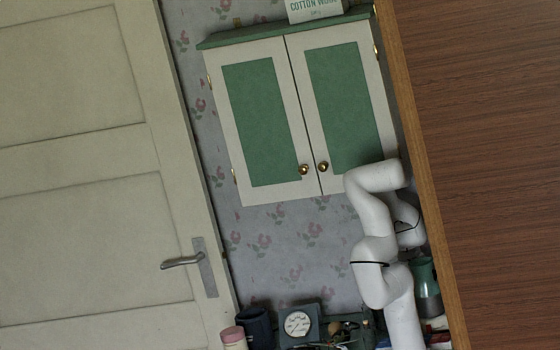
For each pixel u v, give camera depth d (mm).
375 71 4457
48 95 4875
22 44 4844
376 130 4511
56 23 4790
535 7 3836
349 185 4226
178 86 4753
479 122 3976
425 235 4521
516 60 3893
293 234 4897
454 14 3906
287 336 4718
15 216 5044
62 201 4979
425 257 4584
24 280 5110
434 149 4038
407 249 4607
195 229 4861
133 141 4824
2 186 5003
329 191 4623
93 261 5017
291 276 4946
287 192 4668
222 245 4990
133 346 5055
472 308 4147
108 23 4742
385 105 4481
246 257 4976
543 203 3991
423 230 4505
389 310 4283
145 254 4956
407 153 4593
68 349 5127
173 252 4927
